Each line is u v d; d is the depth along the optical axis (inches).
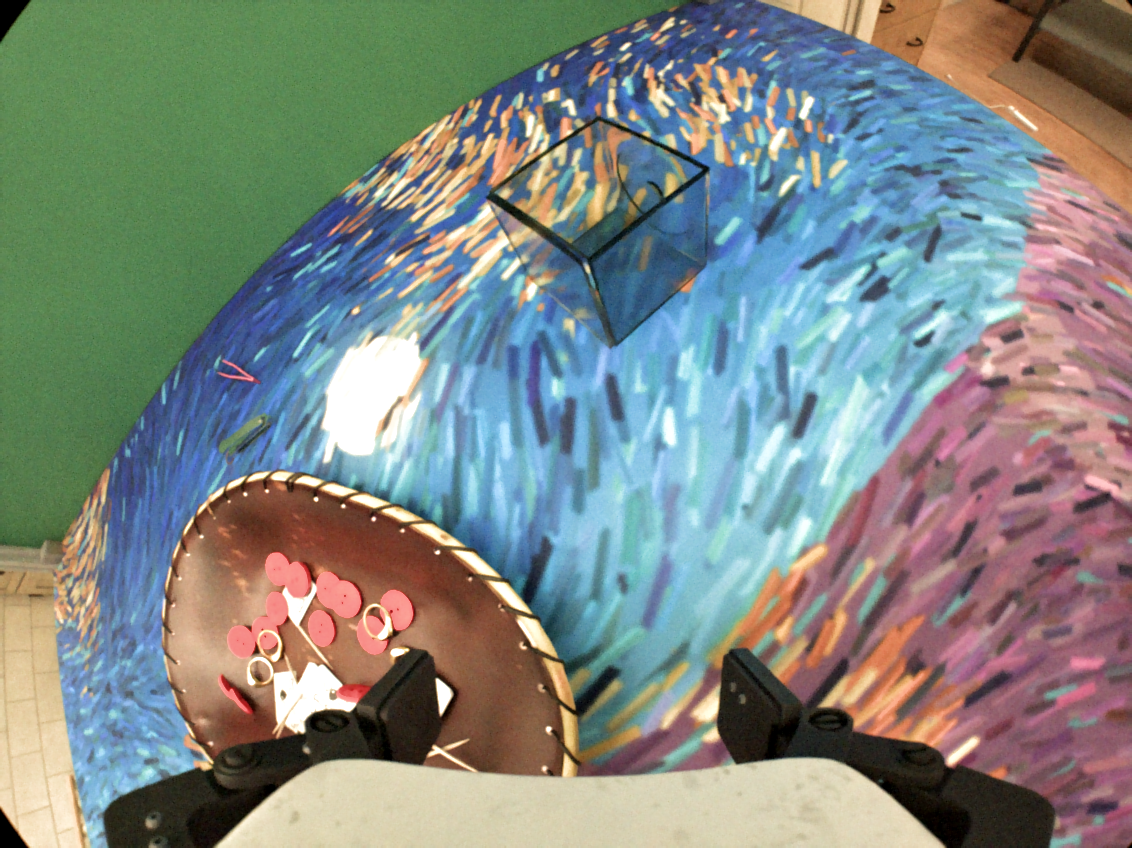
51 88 4.93
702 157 10.38
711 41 12.51
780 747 2.86
